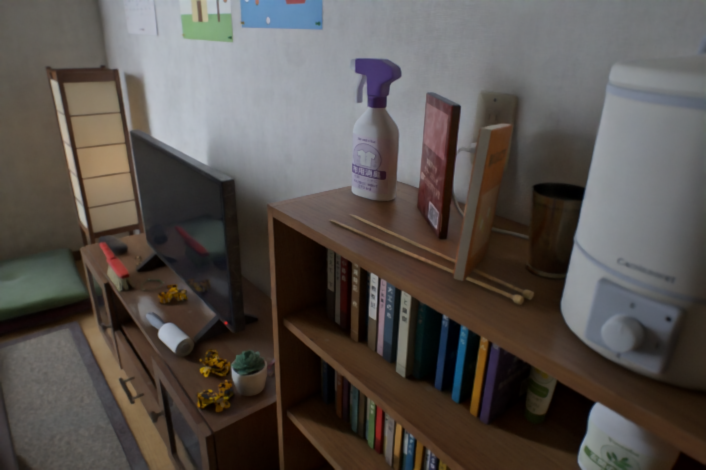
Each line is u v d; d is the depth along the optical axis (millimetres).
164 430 1378
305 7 1085
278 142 1317
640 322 406
